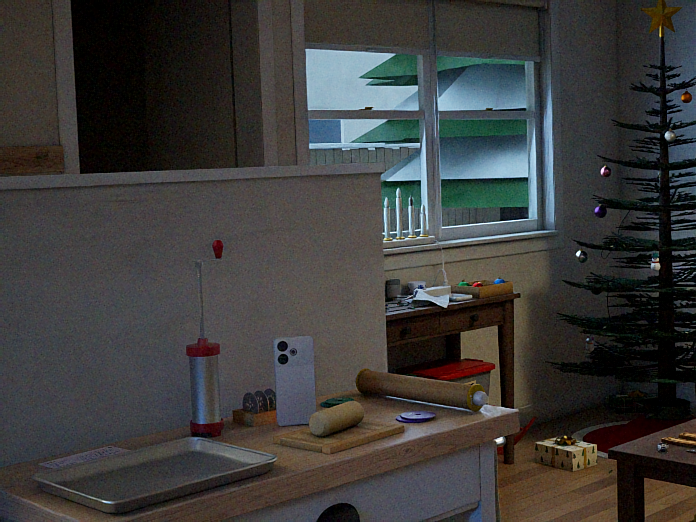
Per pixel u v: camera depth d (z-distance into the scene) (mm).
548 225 5910
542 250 5812
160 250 2208
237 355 2346
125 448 2051
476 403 2229
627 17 6148
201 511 1726
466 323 4854
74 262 2081
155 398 2213
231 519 1793
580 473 4900
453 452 2149
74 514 1662
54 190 2048
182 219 2241
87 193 2094
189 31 4836
